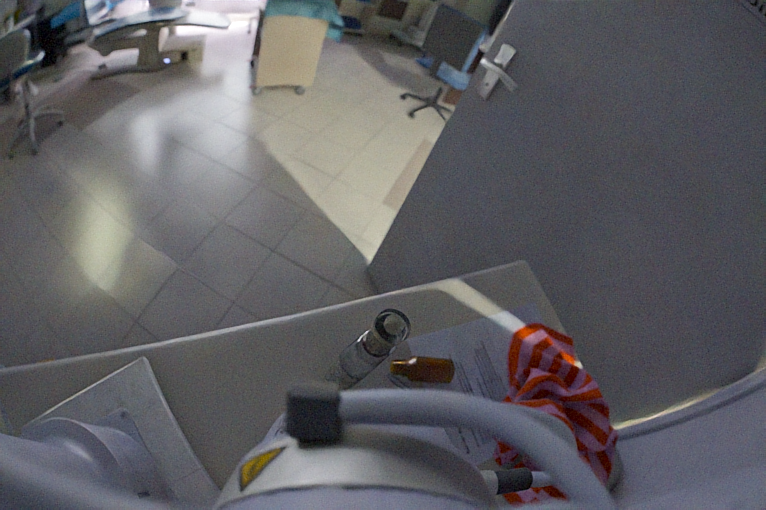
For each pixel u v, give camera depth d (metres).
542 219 0.622
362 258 1.451
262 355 0.285
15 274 0.688
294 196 1.509
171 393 0.230
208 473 0.206
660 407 0.415
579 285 0.571
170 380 0.236
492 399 0.344
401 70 2.951
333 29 1.624
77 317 0.804
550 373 0.373
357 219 1.568
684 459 0.240
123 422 0.183
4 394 0.119
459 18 1.613
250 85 1.941
